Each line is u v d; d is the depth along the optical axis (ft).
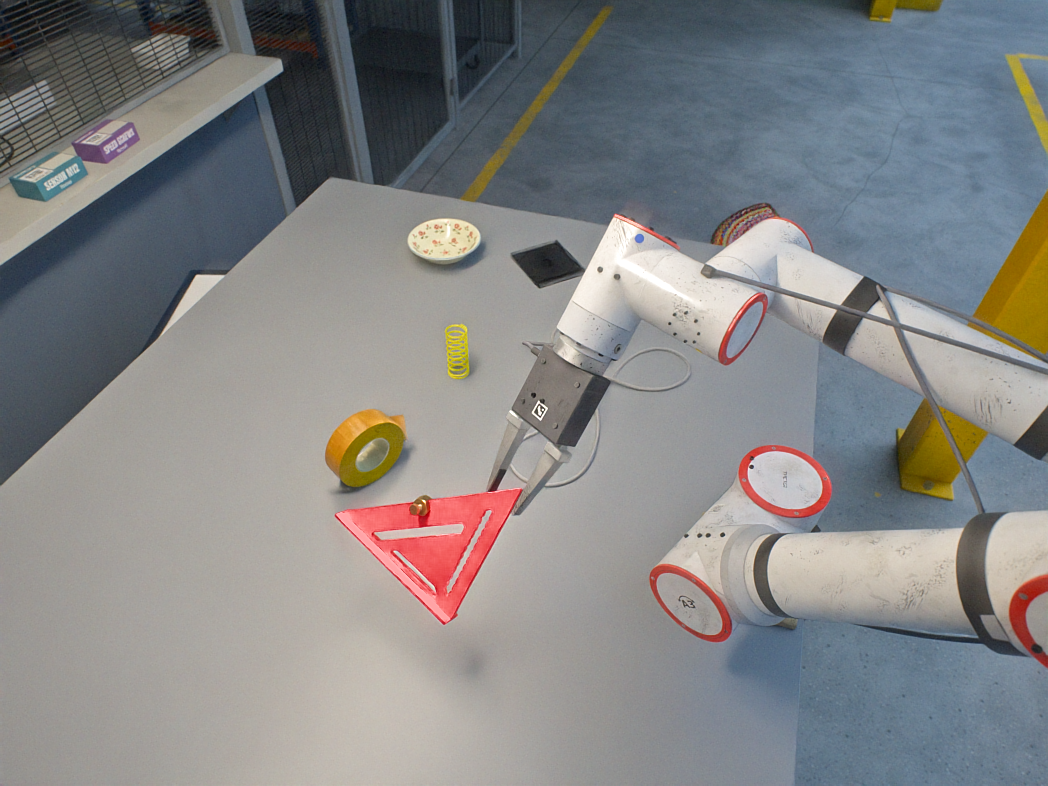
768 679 3.105
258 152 7.607
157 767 2.853
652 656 3.178
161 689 3.074
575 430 2.543
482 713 3.002
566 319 2.475
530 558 3.534
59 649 3.201
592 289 2.411
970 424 6.485
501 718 2.988
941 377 2.094
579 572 3.478
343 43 8.660
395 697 3.050
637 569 3.490
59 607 3.347
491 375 4.467
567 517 3.707
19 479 3.884
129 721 2.979
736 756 2.882
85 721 2.979
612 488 3.841
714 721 2.979
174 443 4.068
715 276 2.241
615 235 2.380
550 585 3.428
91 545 3.587
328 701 3.038
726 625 2.655
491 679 3.105
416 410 4.252
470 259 5.365
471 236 5.375
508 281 5.168
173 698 3.047
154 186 6.336
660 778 2.824
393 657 3.175
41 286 5.481
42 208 4.943
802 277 2.301
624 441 4.079
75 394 6.015
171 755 2.885
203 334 4.748
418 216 5.798
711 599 2.633
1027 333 5.702
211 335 4.741
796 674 3.120
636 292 2.337
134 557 3.538
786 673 3.124
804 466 3.007
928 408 6.805
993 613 1.769
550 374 2.565
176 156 6.506
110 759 2.874
